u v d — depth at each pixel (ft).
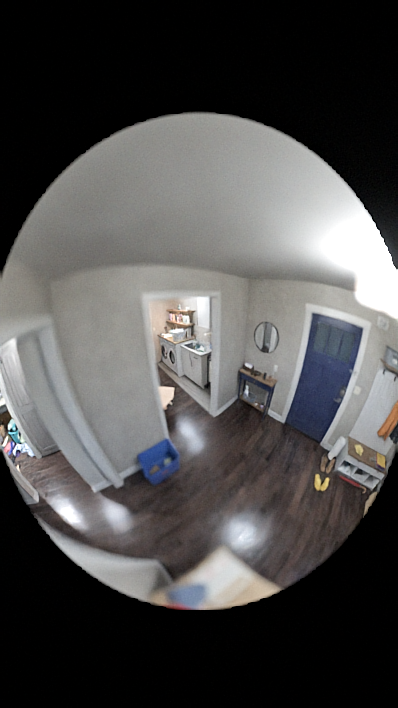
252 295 7.937
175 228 1.828
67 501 3.004
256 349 8.734
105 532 2.689
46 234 0.623
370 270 0.723
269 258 3.167
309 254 2.078
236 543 2.923
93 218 0.953
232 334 8.011
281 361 7.440
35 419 3.988
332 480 3.694
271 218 1.308
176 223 1.667
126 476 5.300
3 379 2.097
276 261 3.302
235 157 0.479
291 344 6.697
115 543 2.444
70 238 1.064
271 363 8.039
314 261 2.350
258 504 4.169
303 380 6.475
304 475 4.660
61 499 2.887
